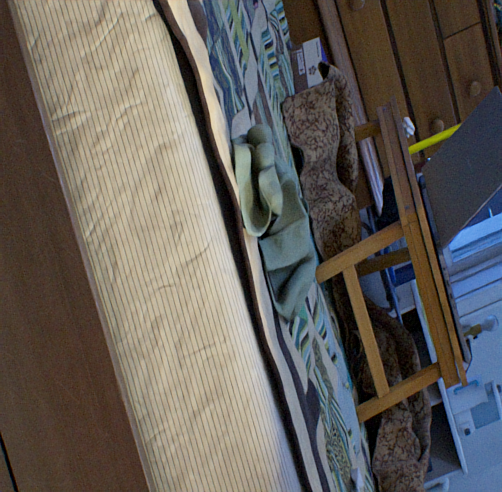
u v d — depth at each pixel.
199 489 1.849
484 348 6.122
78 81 1.788
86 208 1.809
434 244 2.836
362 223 4.877
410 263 5.138
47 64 1.789
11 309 1.791
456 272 5.985
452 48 4.487
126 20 1.771
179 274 1.813
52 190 1.763
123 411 1.795
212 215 1.818
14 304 1.789
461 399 5.774
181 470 1.848
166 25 1.801
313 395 2.084
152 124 1.788
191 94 1.864
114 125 1.791
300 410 1.971
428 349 5.491
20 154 1.760
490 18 4.420
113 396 1.794
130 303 1.825
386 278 4.984
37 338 1.793
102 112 1.790
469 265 5.971
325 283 2.927
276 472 1.847
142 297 1.823
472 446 6.487
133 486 1.809
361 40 4.423
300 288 2.030
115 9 1.770
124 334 1.830
